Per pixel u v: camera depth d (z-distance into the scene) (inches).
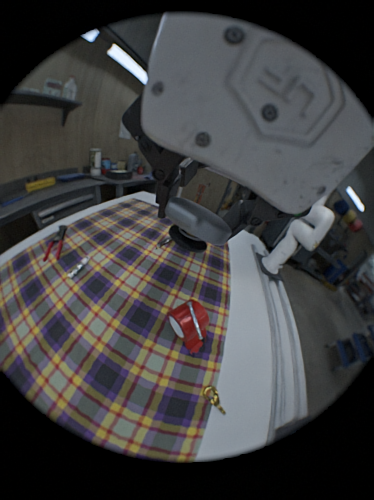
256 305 13.36
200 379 5.35
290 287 61.45
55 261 9.53
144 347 7.00
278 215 2.49
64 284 8.26
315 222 10.47
